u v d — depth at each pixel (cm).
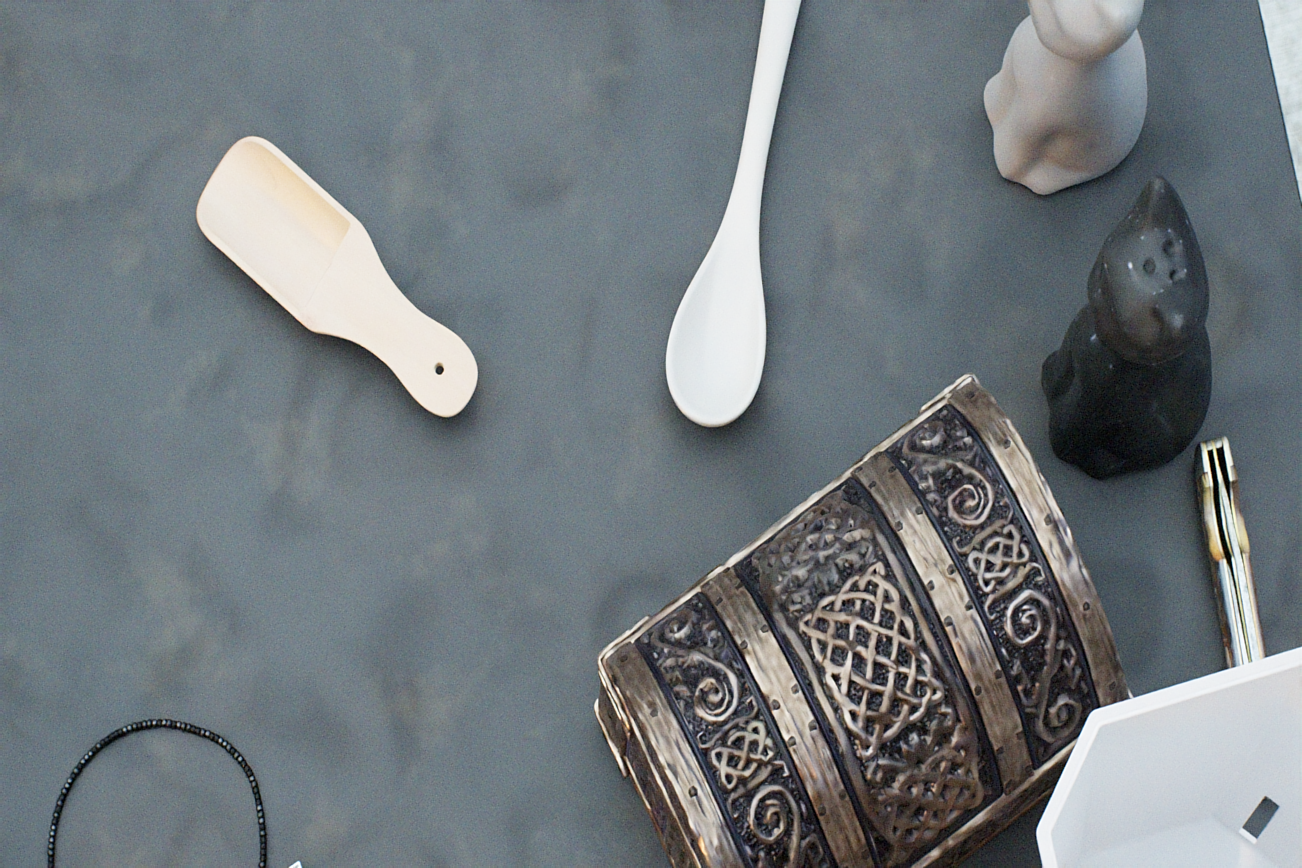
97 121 112.5
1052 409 110.2
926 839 100.3
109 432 110.8
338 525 110.3
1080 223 111.9
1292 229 111.8
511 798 108.8
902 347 111.2
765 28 112.1
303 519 110.3
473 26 113.0
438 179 112.2
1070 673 100.0
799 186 112.1
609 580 110.0
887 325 111.3
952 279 111.6
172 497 110.4
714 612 100.6
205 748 109.1
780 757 98.5
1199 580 110.0
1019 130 109.2
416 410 110.9
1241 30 113.0
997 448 100.3
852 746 98.7
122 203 112.1
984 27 113.0
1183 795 105.1
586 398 111.0
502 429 110.8
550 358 111.2
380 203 112.0
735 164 112.2
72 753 109.1
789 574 100.2
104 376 111.1
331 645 109.7
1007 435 100.5
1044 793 107.0
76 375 111.1
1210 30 113.0
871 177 112.2
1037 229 111.9
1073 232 111.8
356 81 112.7
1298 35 112.9
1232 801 106.5
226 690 109.4
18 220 112.0
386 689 109.4
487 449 110.7
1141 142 112.3
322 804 108.8
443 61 112.8
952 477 100.4
